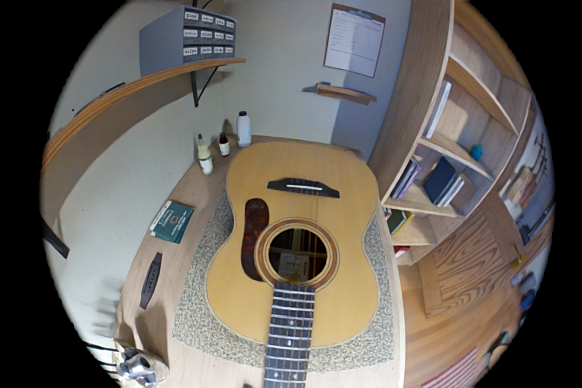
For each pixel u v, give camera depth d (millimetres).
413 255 1205
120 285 197
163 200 413
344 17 359
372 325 243
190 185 467
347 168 421
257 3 326
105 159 171
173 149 427
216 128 692
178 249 318
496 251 424
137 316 170
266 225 284
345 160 445
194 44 201
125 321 142
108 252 181
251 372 168
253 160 403
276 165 397
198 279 276
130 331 132
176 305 228
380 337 222
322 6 335
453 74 331
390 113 602
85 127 90
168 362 127
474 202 625
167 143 390
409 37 333
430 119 433
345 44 453
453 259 827
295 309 191
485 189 532
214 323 221
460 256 761
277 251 340
